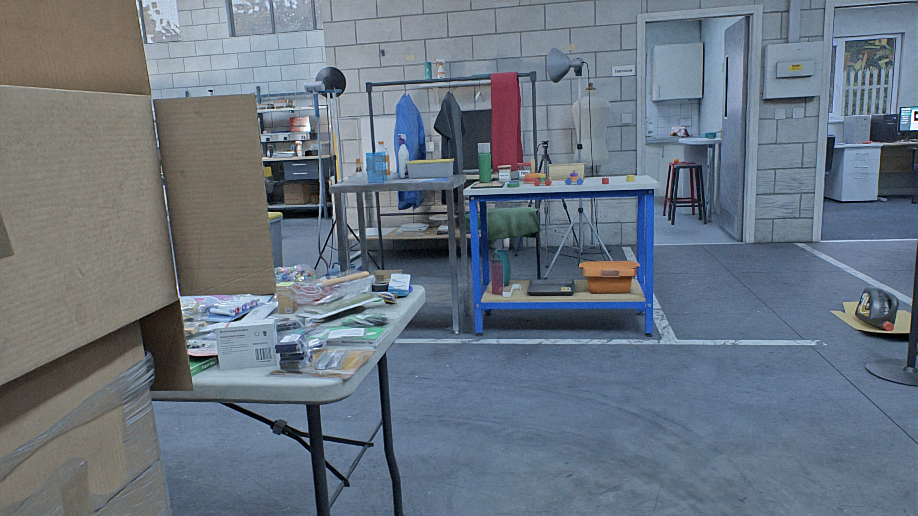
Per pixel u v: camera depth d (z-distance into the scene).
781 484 2.112
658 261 5.487
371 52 6.278
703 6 5.718
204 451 2.544
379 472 2.318
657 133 9.120
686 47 8.550
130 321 0.883
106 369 0.899
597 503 2.060
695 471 2.216
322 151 9.469
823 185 5.834
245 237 0.976
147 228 0.925
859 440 2.365
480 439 2.523
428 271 5.569
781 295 4.281
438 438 2.549
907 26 8.354
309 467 2.379
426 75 6.077
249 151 0.949
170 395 1.250
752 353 3.275
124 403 0.933
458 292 3.990
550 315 4.106
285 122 9.984
